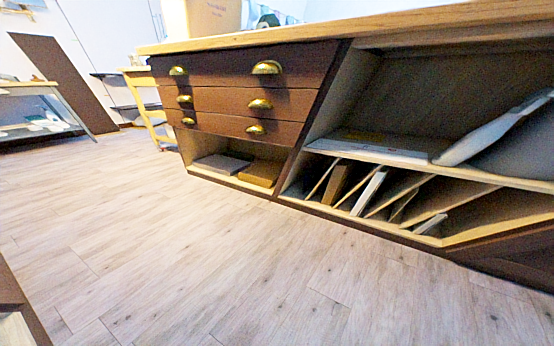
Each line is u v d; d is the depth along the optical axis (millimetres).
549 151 394
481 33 305
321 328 516
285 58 463
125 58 2104
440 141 710
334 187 776
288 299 584
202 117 782
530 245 495
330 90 488
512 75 548
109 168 1441
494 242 539
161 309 561
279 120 605
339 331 510
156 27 2117
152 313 551
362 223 785
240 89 592
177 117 871
